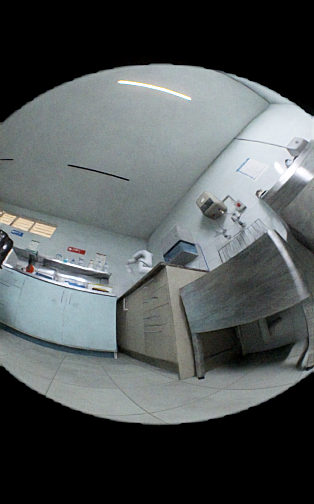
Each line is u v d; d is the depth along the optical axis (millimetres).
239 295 431
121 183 2096
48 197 2024
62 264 1728
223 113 962
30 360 188
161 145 1580
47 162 1421
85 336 927
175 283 846
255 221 960
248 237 982
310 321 152
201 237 1612
